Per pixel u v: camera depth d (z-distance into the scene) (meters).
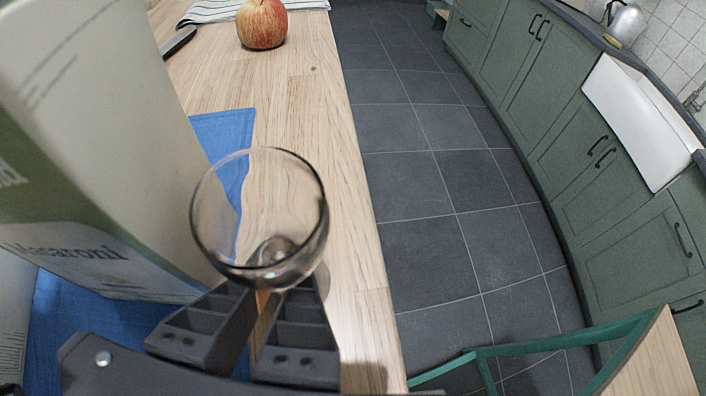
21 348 0.094
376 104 1.622
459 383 0.835
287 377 0.065
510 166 1.450
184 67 0.310
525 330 0.949
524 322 0.969
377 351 0.157
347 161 0.237
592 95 0.817
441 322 0.971
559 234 1.195
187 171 0.107
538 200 1.334
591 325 0.907
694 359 0.327
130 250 0.072
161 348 0.065
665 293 0.502
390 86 1.741
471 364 0.877
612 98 0.715
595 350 0.843
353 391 0.142
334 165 0.233
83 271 0.090
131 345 0.134
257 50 0.334
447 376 0.852
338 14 2.408
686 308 0.390
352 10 2.501
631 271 0.686
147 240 0.072
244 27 0.292
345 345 0.158
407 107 1.633
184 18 0.363
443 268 1.096
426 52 2.082
